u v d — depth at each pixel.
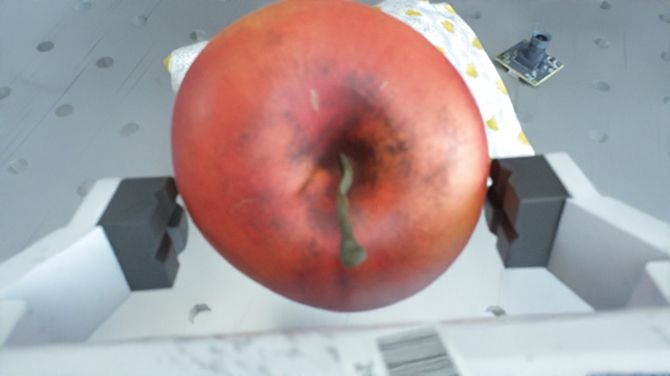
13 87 0.344
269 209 0.083
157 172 0.309
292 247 0.084
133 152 0.317
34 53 0.363
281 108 0.080
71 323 0.084
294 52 0.080
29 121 0.328
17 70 0.353
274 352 0.053
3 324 0.067
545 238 0.091
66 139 0.321
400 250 0.086
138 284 0.094
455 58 0.313
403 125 0.082
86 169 0.309
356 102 0.082
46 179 0.304
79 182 0.303
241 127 0.080
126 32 0.378
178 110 0.088
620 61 0.375
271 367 0.051
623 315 0.055
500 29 0.392
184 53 0.275
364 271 0.086
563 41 0.386
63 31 0.377
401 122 0.082
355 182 0.090
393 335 0.054
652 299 0.068
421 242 0.087
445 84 0.086
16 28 0.377
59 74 0.352
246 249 0.086
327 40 0.081
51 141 0.320
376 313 0.263
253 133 0.080
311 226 0.084
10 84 0.346
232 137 0.080
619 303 0.083
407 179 0.084
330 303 0.091
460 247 0.094
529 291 0.272
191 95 0.085
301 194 0.085
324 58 0.080
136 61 0.361
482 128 0.091
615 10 0.409
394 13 0.330
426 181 0.084
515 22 0.397
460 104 0.086
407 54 0.084
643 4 0.414
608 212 0.081
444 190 0.085
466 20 0.397
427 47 0.088
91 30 0.378
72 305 0.083
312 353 0.052
